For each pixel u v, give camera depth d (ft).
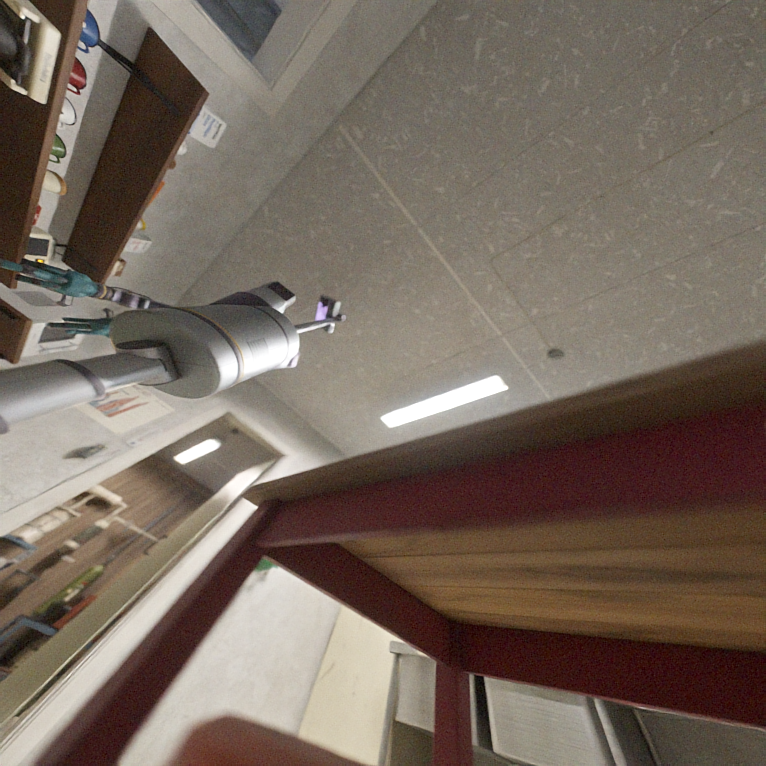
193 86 2.796
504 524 0.726
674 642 1.421
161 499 13.477
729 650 1.327
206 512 7.225
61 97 2.295
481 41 3.934
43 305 4.426
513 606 1.634
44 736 3.252
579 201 4.682
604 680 1.438
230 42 3.053
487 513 0.749
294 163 5.300
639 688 1.360
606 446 0.751
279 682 5.131
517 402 7.302
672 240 4.690
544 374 6.660
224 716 0.528
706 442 0.619
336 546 1.685
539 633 1.743
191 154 4.038
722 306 5.056
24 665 4.672
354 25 3.559
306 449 9.177
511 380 6.966
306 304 7.094
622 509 0.591
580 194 4.628
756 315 5.014
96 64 2.672
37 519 9.316
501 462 0.910
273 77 3.646
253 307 2.849
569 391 6.763
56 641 4.837
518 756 3.159
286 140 4.696
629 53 3.696
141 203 3.655
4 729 5.285
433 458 1.034
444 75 4.209
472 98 4.280
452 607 1.878
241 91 3.590
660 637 1.426
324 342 7.658
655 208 4.511
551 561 1.252
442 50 4.069
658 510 0.568
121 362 1.821
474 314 6.219
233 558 1.199
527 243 5.204
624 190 4.474
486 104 4.282
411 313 6.561
